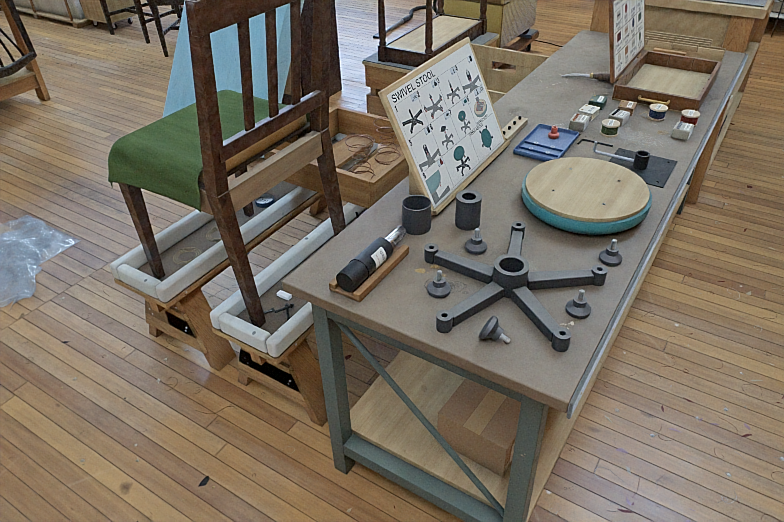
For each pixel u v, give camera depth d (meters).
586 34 2.604
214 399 2.002
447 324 1.183
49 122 3.774
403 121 1.456
